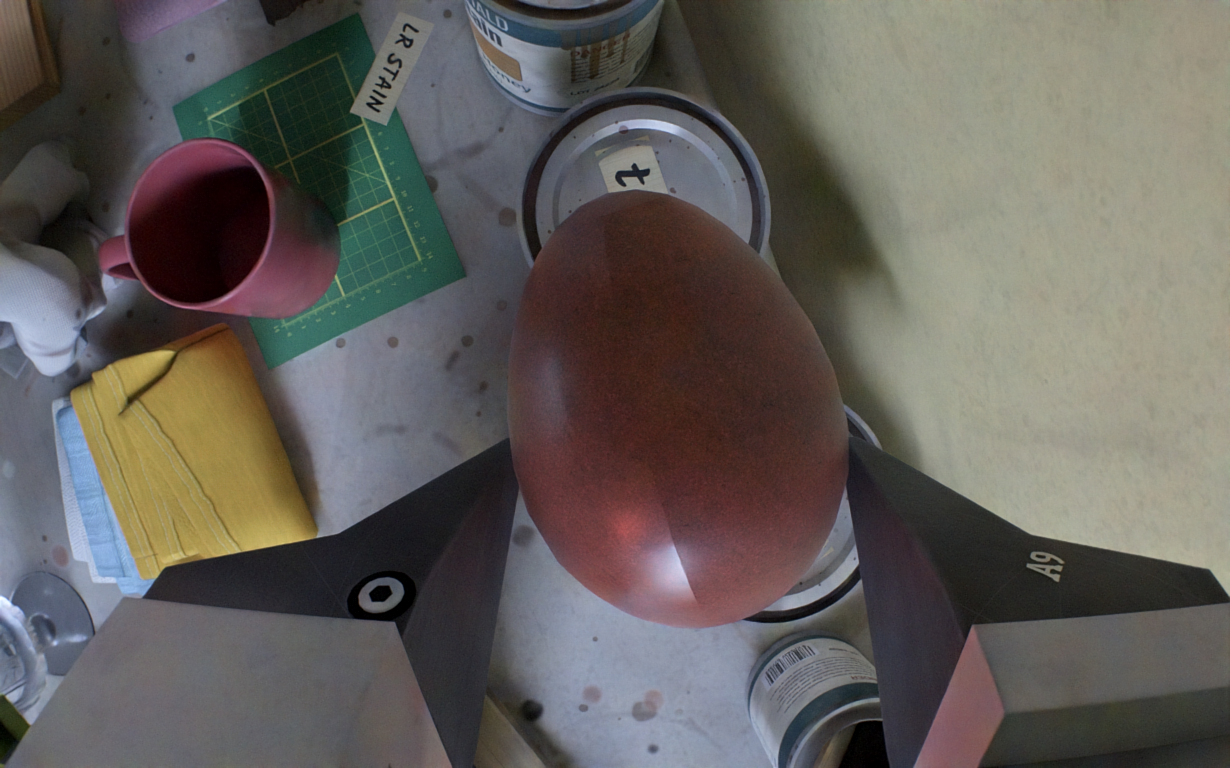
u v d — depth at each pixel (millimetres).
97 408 360
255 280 301
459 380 407
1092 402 228
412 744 74
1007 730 61
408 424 405
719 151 291
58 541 387
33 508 383
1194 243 161
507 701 422
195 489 365
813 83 348
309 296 373
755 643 435
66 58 365
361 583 80
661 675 431
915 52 252
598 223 104
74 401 359
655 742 433
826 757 343
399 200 393
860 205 353
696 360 97
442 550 88
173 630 70
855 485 120
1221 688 58
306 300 375
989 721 62
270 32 380
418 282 398
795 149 406
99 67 369
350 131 387
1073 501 258
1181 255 167
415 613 77
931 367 343
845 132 337
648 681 430
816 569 312
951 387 329
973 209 259
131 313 383
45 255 302
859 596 440
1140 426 207
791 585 117
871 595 108
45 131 368
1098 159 185
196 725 60
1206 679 59
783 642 433
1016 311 256
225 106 378
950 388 331
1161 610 67
